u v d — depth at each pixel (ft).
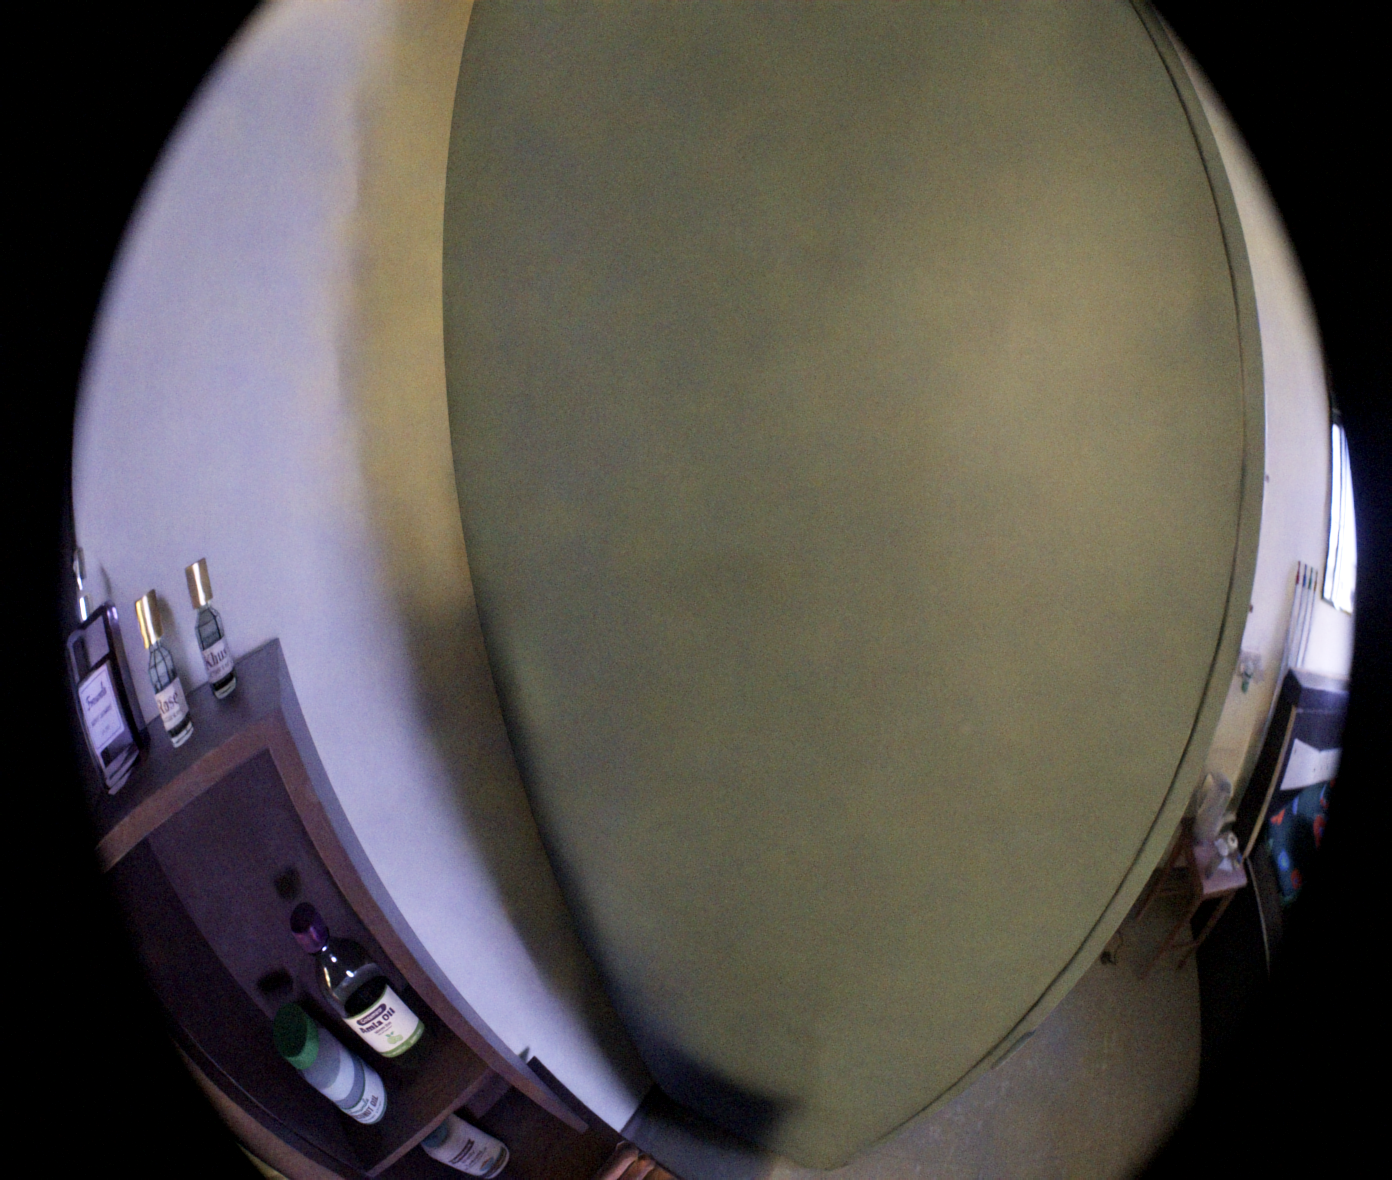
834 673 0.549
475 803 1.171
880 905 0.607
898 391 0.411
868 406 0.435
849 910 0.648
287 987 0.393
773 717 0.624
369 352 0.747
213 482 0.406
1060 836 0.399
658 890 0.979
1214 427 0.173
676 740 0.758
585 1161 0.825
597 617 0.785
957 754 0.474
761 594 0.579
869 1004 0.695
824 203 0.384
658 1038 1.585
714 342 0.513
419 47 0.487
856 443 0.455
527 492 0.810
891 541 0.463
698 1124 2.230
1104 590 0.321
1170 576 0.257
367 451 0.797
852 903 0.640
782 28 0.307
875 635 0.503
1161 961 1.467
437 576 1.033
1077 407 0.298
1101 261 0.225
